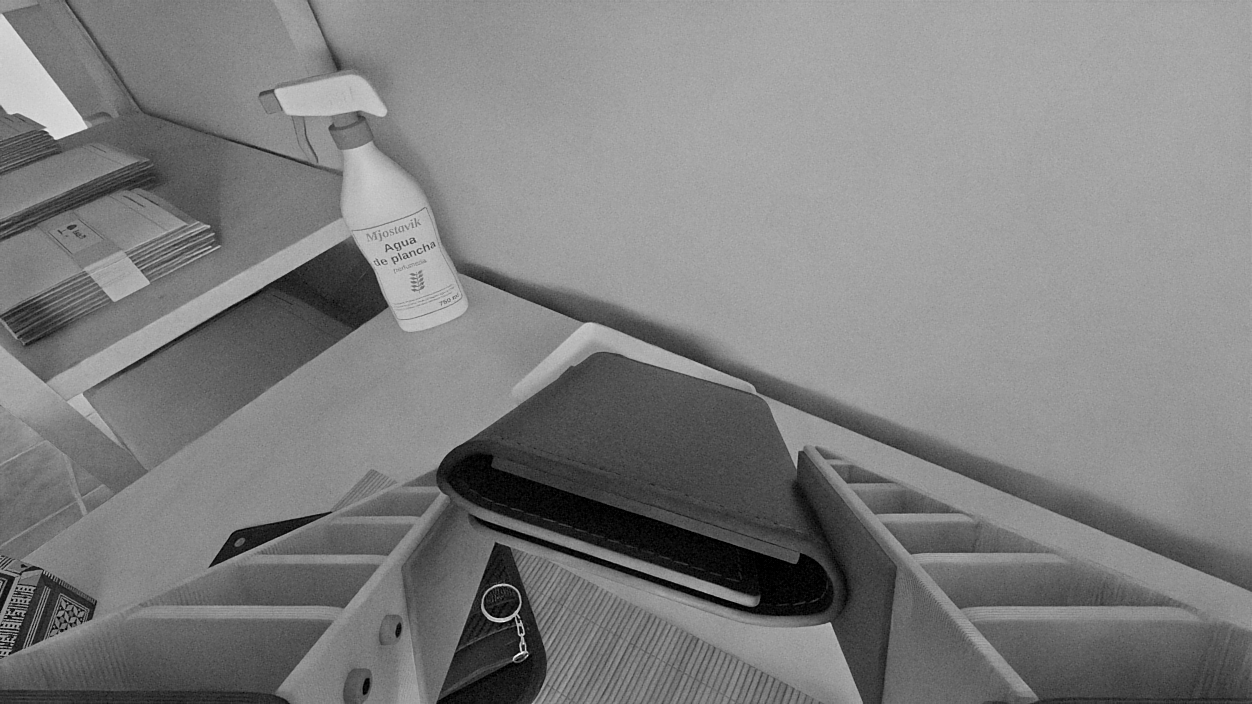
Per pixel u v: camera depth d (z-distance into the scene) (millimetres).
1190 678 60
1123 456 386
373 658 65
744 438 130
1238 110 256
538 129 541
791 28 349
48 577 430
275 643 62
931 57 314
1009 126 312
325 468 535
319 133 828
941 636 60
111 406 934
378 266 606
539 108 523
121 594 466
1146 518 403
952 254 373
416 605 75
